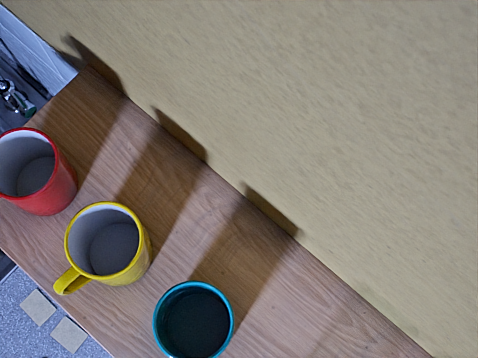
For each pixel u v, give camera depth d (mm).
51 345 1202
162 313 642
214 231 729
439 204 360
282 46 345
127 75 683
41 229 729
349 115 353
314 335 696
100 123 766
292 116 419
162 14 445
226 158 655
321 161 448
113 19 547
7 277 1238
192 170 750
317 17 293
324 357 690
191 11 401
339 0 268
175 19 434
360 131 359
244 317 701
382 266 550
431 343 645
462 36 229
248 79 423
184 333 690
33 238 725
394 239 468
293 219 653
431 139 306
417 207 387
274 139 486
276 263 719
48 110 771
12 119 1332
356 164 404
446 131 290
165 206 737
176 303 697
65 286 632
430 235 408
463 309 481
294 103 398
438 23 233
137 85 687
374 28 266
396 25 253
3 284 1235
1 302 1225
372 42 276
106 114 770
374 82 303
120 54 630
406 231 435
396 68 278
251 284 712
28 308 1219
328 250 650
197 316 695
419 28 244
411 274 506
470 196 324
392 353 691
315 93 362
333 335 696
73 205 737
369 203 445
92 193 741
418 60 261
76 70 876
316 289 711
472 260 390
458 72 248
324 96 357
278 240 726
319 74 339
